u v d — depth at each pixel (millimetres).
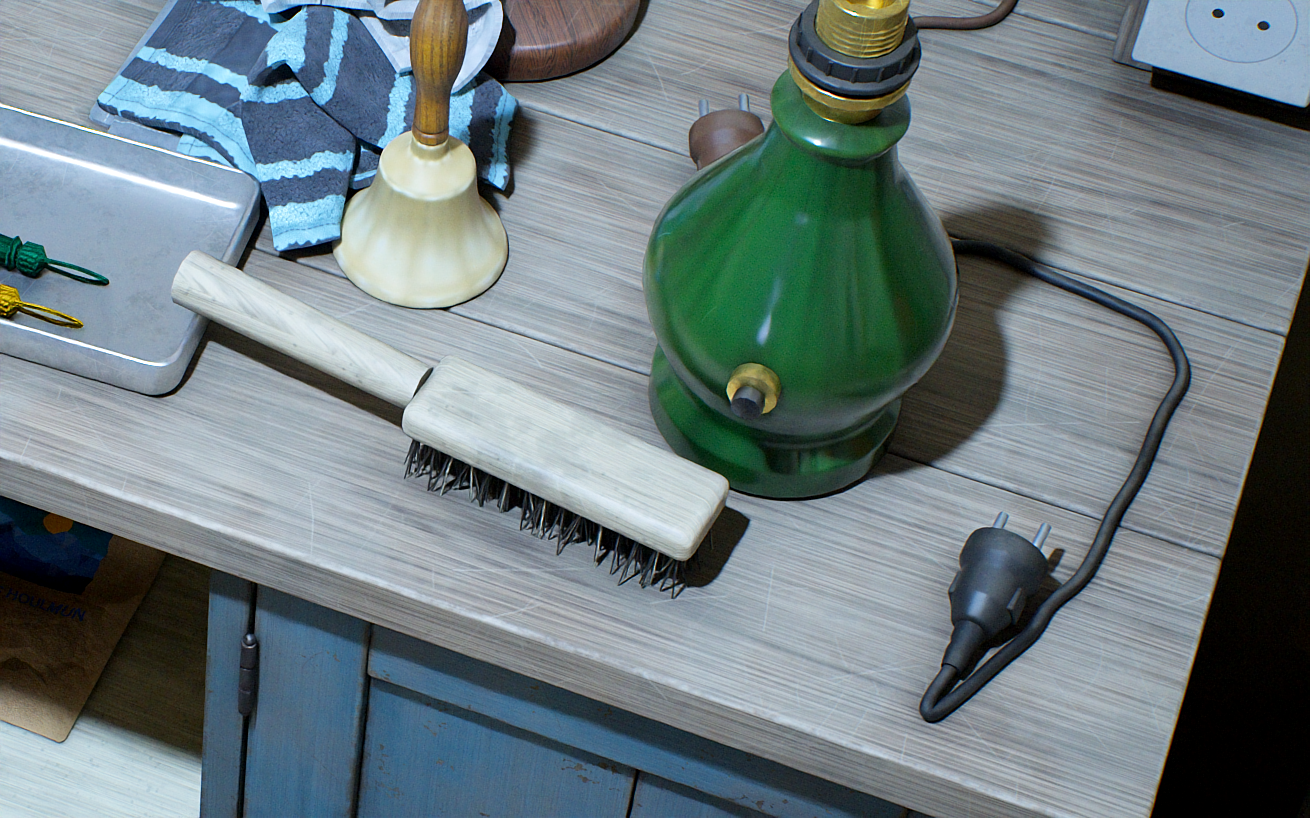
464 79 1623
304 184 1575
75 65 1657
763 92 1671
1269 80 1627
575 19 1659
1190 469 1528
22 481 1504
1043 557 1452
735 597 1467
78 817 1847
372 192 1563
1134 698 1444
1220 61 1629
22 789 1857
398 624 1476
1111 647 1460
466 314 1567
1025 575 1447
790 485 1492
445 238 1554
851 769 1431
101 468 1494
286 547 1471
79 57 1661
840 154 1380
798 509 1500
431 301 1562
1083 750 1425
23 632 1913
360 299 1568
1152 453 1527
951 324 1457
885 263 1417
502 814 1585
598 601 1461
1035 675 1448
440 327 1559
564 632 1449
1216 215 1632
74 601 1932
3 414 1511
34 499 1510
